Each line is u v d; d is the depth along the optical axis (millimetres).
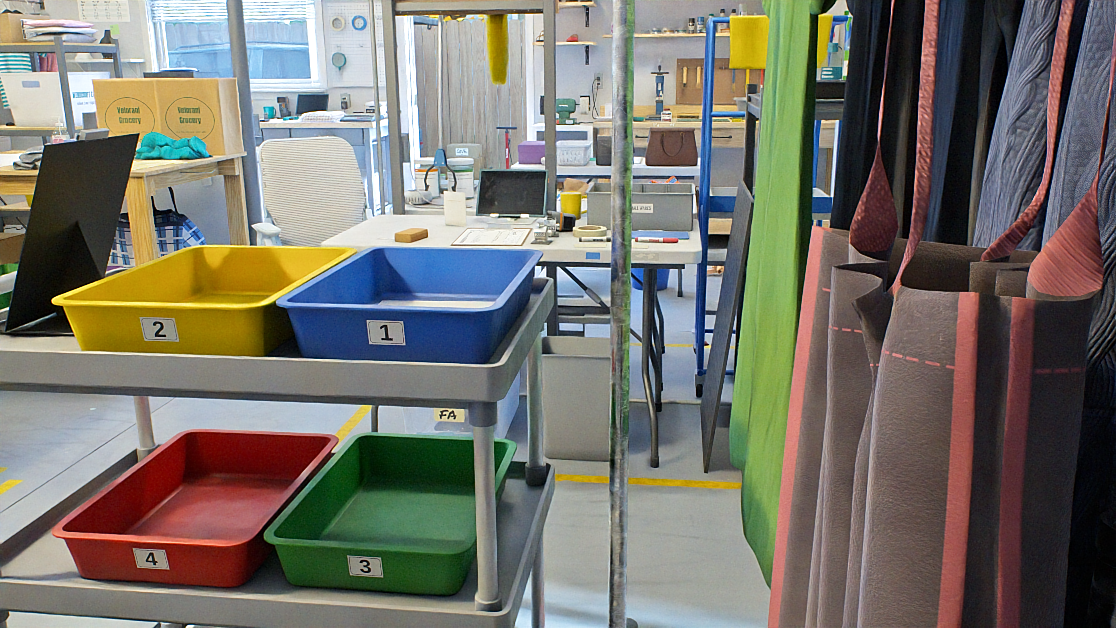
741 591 2316
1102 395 651
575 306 3677
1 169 3872
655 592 2315
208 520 1538
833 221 1452
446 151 11027
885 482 517
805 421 718
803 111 1148
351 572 1319
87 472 3028
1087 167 627
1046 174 570
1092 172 626
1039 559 499
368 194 6809
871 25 1306
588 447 3066
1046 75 677
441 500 1602
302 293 1284
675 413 3501
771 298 1271
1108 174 620
